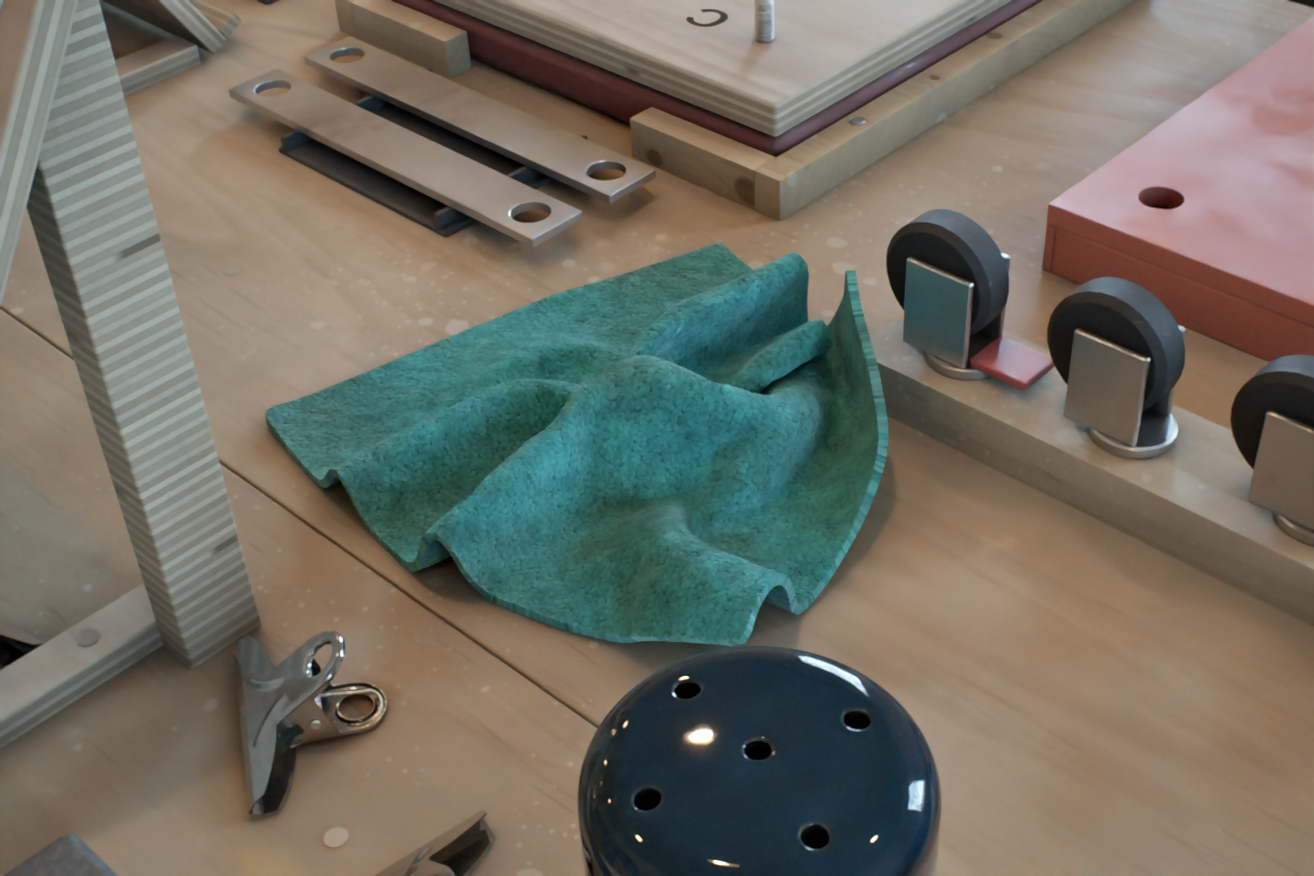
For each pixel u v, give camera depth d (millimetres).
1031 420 651
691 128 847
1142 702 570
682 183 849
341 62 971
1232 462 627
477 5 931
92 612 625
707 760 367
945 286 655
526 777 556
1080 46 948
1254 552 596
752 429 645
